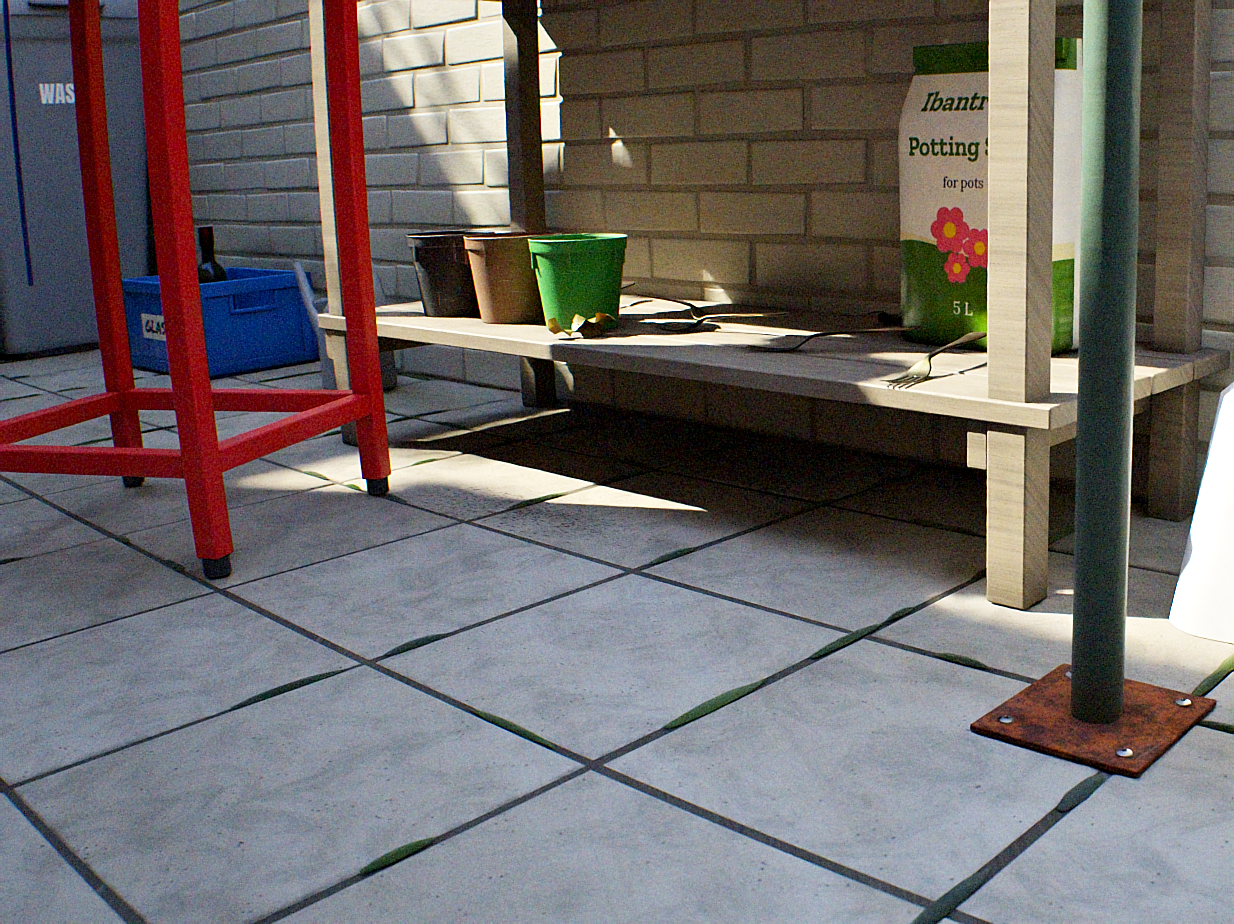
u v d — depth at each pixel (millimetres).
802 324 1627
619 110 1923
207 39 2673
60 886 655
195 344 1147
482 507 1483
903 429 1735
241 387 2269
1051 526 1435
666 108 1866
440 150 2213
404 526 1397
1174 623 1133
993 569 1177
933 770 863
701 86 1822
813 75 1701
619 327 1601
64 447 1193
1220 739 910
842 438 1799
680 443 1827
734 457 1744
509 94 1961
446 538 1359
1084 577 901
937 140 1389
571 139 2001
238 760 828
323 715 908
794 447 1807
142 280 2499
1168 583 1248
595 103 1952
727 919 680
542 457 1736
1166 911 696
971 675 1025
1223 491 1089
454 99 2160
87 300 2723
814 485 1601
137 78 2718
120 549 1284
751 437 1868
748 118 1780
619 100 1919
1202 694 993
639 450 1783
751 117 1776
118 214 2750
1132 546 1364
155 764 812
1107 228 838
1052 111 1091
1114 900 707
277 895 670
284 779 806
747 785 836
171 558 1260
